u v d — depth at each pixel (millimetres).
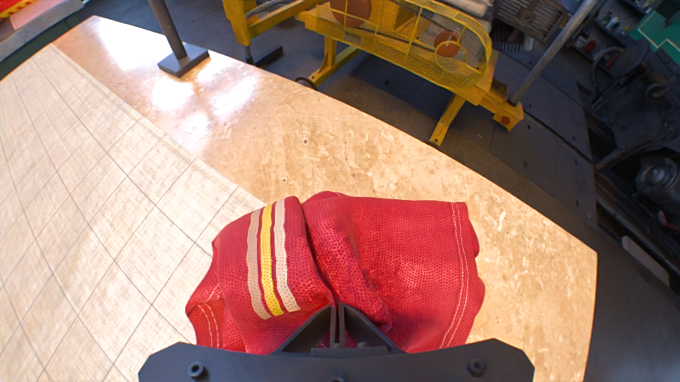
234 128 228
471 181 224
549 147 1452
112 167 193
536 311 167
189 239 172
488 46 718
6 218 145
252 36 957
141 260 158
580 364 141
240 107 242
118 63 278
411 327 141
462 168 230
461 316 153
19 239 140
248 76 266
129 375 115
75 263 145
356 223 168
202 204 187
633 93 1258
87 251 152
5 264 125
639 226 1370
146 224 173
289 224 148
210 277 152
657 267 1078
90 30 343
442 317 154
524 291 175
